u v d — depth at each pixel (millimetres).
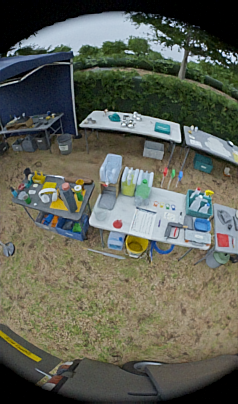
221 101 2161
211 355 1160
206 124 2843
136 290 1876
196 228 1498
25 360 540
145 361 1201
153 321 1619
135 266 2056
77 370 644
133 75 2363
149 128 2595
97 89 2770
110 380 585
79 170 2966
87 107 3081
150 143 3273
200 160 3254
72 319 1586
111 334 1516
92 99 2991
